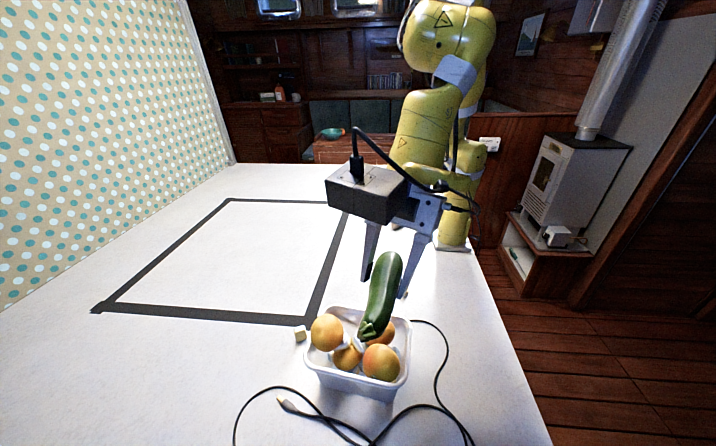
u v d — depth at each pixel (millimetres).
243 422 451
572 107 1545
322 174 1428
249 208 1114
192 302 681
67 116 790
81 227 836
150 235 954
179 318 639
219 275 765
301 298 684
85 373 529
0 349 579
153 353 563
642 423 1028
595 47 1298
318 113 2948
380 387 405
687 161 1001
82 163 833
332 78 2970
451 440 423
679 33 970
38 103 725
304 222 1007
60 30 767
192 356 555
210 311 654
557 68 1693
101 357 558
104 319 641
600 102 1138
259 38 2813
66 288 734
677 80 973
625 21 988
